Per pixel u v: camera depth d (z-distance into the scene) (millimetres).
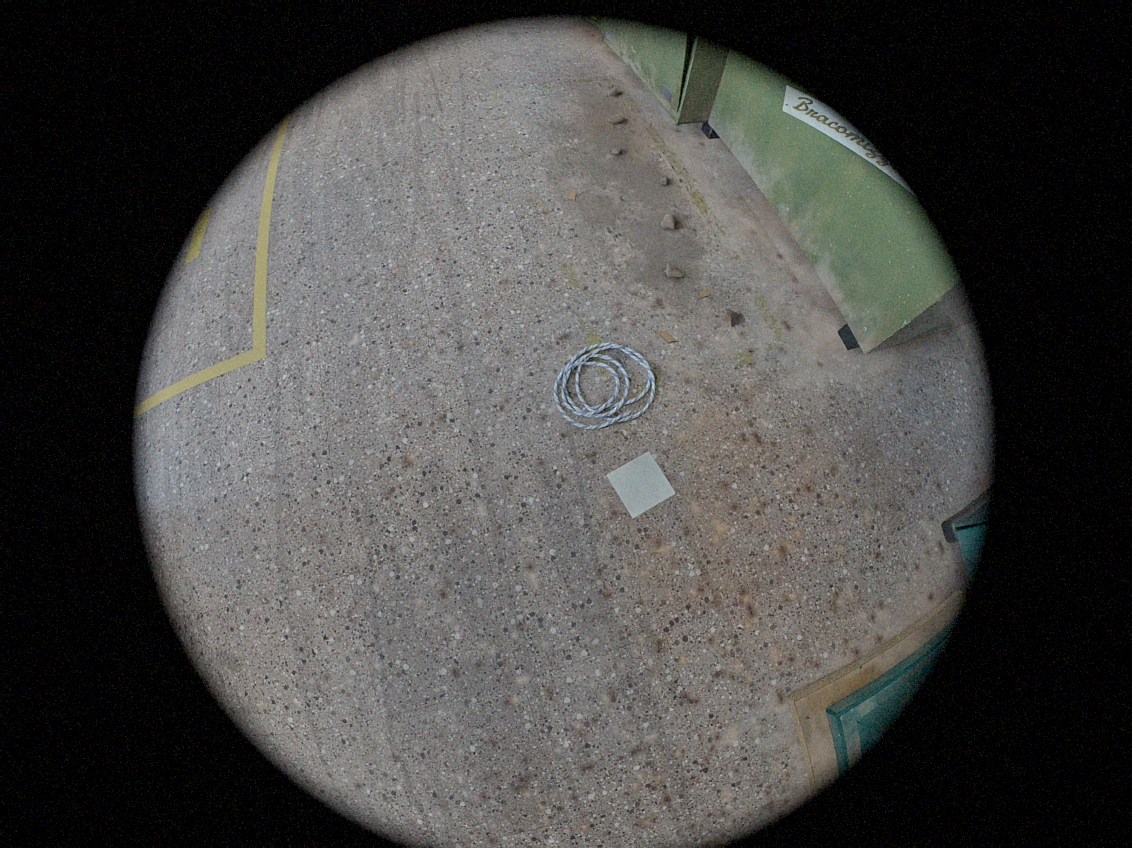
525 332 920
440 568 767
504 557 775
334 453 833
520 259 981
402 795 640
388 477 819
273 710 676
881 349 921
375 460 829
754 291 962
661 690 705
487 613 744
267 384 880
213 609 729
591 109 1172
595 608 749
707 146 1126
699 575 767
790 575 766
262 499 801
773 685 705
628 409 866
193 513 788
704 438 848
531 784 654
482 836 620
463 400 870
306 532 783
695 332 924
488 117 1159
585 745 677
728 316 919
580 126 1144
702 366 898
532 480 819
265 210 1052
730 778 654
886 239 684
